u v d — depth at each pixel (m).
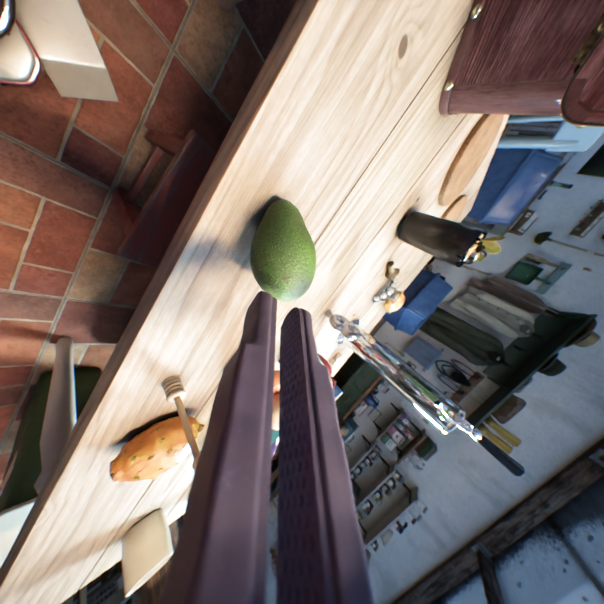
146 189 0.659
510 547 1.709
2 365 0.682
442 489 2.059
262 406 0.063
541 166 1.261
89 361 0.865
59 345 0.721
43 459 0.488
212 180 0.154
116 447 0.242
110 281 0.744
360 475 2.330
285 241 0.150
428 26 0.184
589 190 1.917
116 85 0.507
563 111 0.176
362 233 0.328
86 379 0.829
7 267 0.564
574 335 1.624
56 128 0.487
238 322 0.254
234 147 0.145
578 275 1.848
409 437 2.150
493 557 1.762
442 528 2.002
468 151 0.387
